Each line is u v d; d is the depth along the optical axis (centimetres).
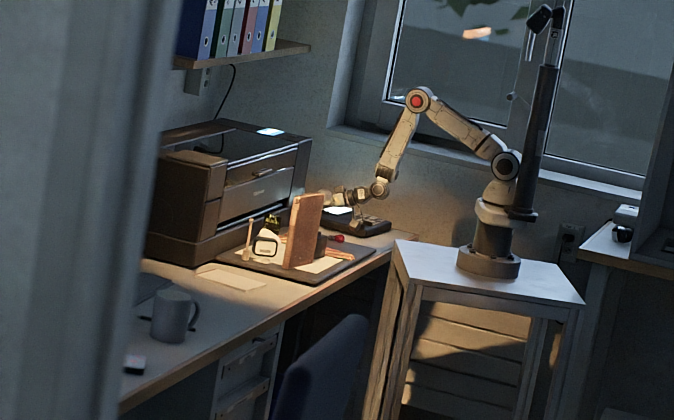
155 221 418.9
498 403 510.2
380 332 471.9
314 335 526.4
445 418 527.3
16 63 170.3
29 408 173.6
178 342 354.8
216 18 446.0
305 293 415.2
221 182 422.1
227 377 386.6
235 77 534.6
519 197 435.7
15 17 169.6
